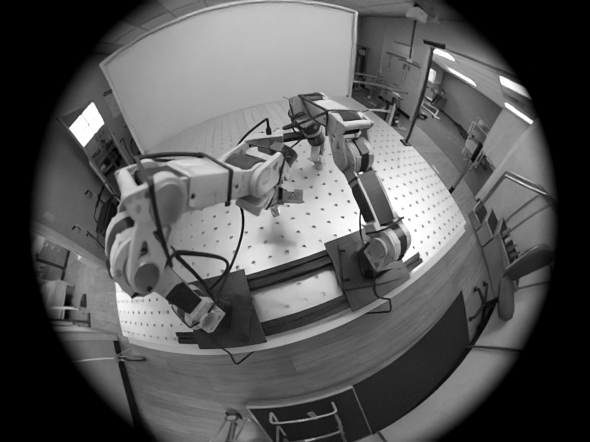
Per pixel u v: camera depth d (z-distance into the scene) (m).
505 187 0.756
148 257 0.106
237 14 0.303
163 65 0.408
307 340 0.973
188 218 0.566
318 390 0.725
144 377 0.474
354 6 0.851
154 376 0.542
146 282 0.104
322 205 0.580
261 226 0.545
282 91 0.990
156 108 0.662
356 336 0.961
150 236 0.103
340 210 0.569
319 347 0.939
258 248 0.509
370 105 2.799
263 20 0.405
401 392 0.498
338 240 0.467
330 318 0.402
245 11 0.297
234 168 0.192
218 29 0.369
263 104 1.031
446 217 0.544
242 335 0.333
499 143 0.798
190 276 0.458
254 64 0.732
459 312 0.831
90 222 0.826
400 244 0.282
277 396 0.695
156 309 0.383
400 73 2.013
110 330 0.635
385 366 0.712
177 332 0.325
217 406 0.538
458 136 2.906
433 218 0.544
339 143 0.304
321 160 0.510
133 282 0.088
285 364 0.871
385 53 1.905
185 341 0.314
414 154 0.751
